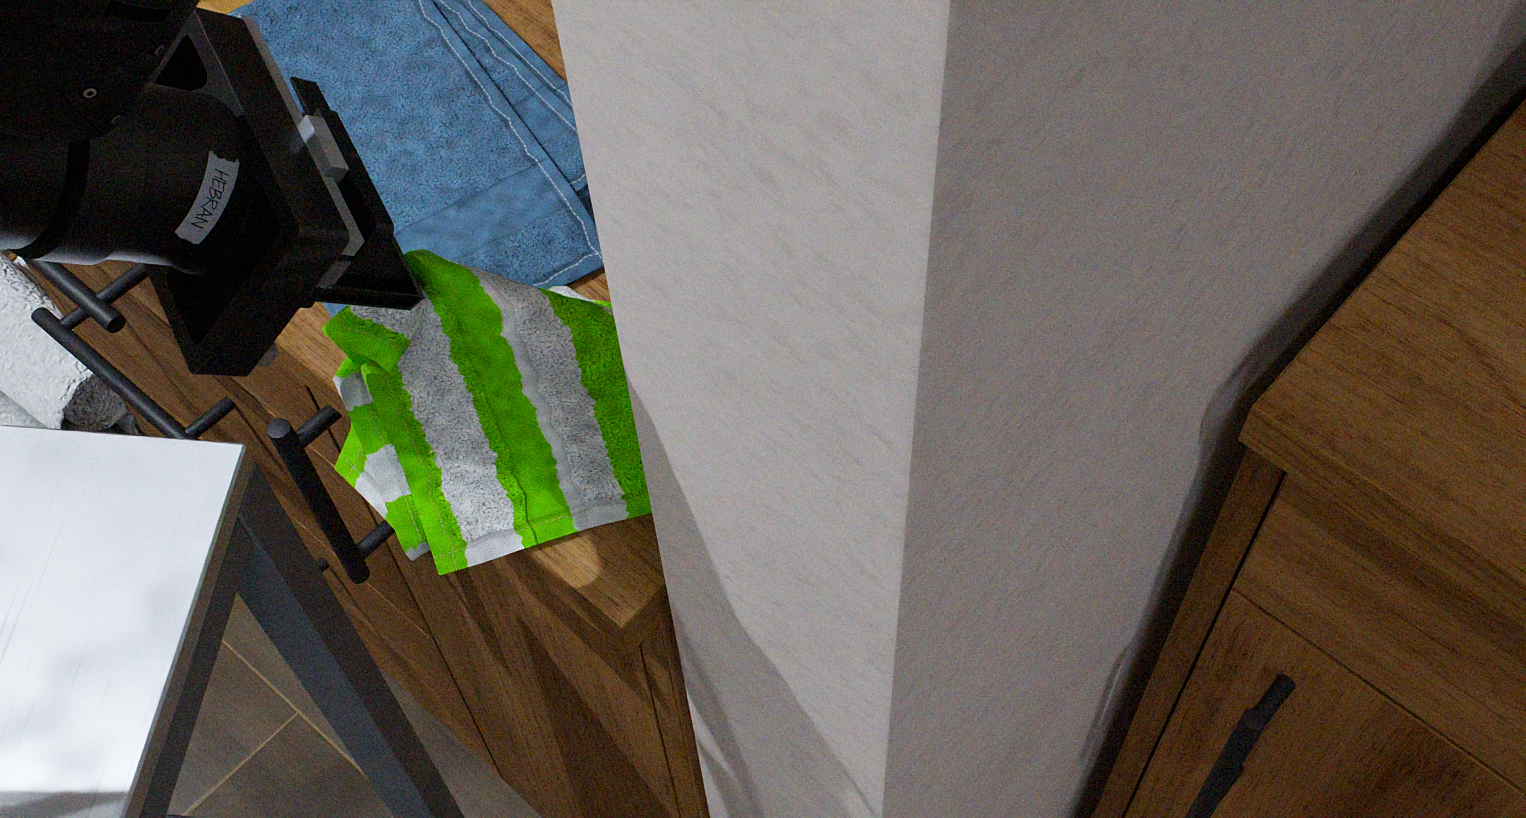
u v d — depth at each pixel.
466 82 0.861
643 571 0.737
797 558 0.565
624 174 0.453
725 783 0.874
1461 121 0.815
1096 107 0.400
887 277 0.391
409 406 0.700
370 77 0.863
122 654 0.749
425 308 0.664
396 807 1.178
